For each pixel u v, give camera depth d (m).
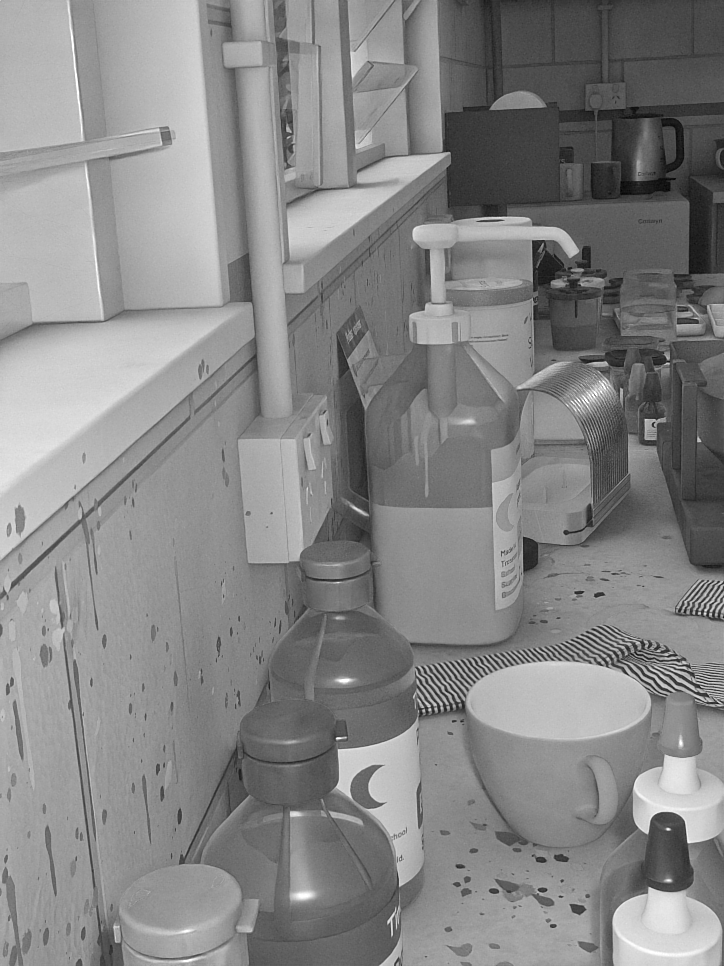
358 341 1.227
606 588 1.099
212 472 0.723
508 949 0.648
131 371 0.562
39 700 0.476
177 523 0.653
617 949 0.432
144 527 0.602
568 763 0.690
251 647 0.810
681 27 3.950
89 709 0.527
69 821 0.504
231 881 0.383
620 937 0.427
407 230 1.740
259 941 0.467
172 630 0.643
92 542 0.533
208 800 0.705
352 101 1.583
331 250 1.004
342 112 1.524
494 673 0.769
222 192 0.755
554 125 2.406
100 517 0.543
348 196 1.429
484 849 0.734
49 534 0.488
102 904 0.539
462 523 0.966
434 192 2.161
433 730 0.873
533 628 1.027
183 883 0.383
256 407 0.834
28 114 0.666
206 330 0.651
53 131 0.667
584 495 1.240
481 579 0.977
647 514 1.278
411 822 0.672
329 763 0.475
